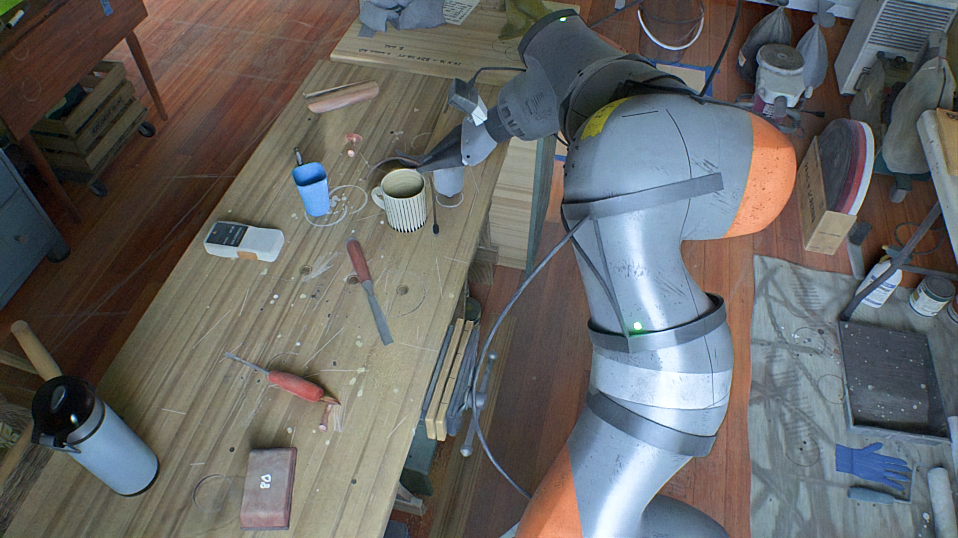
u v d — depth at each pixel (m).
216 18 3.331
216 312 1.194
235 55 3.113
